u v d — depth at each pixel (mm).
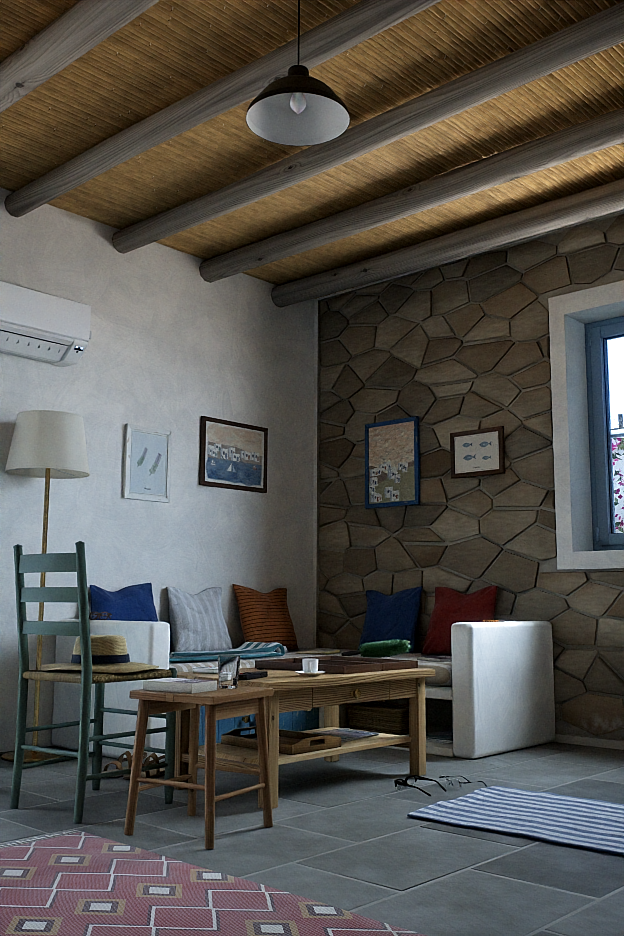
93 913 2057
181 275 5337
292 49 3250
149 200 4673
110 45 3374
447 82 3602
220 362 5495
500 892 2241
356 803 3219
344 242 5206
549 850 2622
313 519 5958
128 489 4893
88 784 3530
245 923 1998
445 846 2657
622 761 4100
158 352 5158
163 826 2881
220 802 3225
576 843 2663
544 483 4872
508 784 3572
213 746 2675
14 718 4320
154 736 3968
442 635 4985
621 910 2112
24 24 3250
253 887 2249
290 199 4657
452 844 2679
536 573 4855
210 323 5467
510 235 4737
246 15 3193
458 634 4224
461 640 4210
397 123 3683
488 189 4523
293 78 2735
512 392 5067
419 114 3612
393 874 2382
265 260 5124
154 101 3745
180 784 2705
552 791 3444
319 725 4744
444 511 5311
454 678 4212
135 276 5091
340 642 5700
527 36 3300
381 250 5310
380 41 3332
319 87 2718
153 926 1978
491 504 5088
